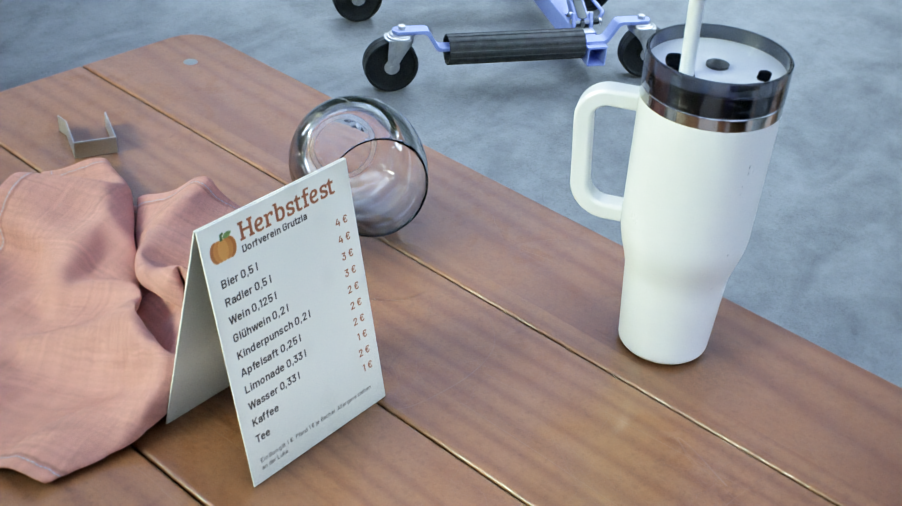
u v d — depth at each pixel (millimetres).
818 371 780
